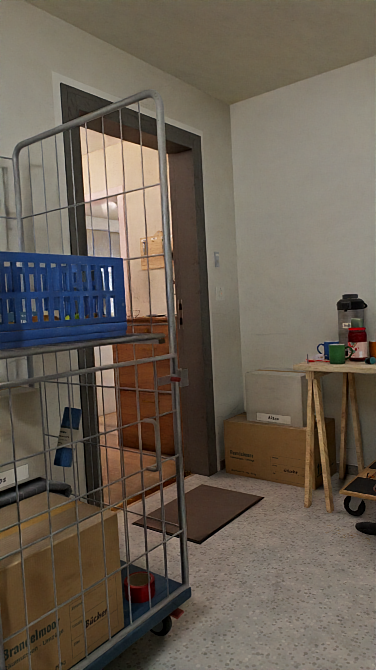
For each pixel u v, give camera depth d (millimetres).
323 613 1727
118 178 4060
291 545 2214
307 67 2882
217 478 3105
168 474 3225
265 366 3361
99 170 4187
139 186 3927
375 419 2937
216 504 2684
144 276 3969
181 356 3220
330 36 2551
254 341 3399
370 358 2394
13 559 1188
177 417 1551
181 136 2941
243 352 3459
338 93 2921
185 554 1576
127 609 1535
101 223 5082
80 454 2351
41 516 1428
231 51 2651
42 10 2199
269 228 3263
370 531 2228
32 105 2156
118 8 2216
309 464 2574
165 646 1603
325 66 2881
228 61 2759
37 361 2168
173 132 2884
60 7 2186
